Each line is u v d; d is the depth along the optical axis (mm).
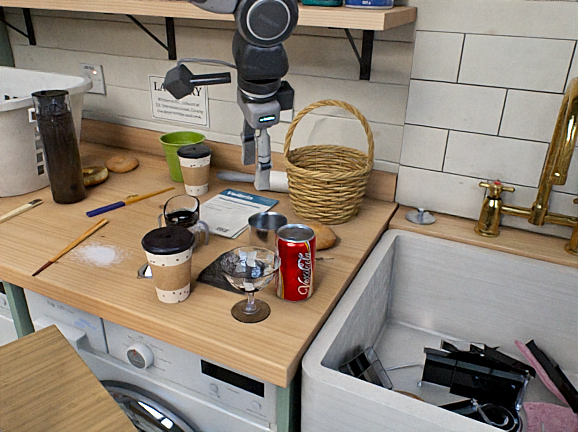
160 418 928
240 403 845
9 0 1179
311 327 764
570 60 929
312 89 1196
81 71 1489
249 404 835
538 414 914
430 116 1083
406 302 1143
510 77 984
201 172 1178
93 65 1459
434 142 1101
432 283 1096
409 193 1174
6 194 1173
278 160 1290
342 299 865
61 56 1519
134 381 972
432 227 1100
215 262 902
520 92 987
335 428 717
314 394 708
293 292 808
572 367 1025
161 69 1371
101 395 747
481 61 996
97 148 1516
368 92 1138
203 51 1290
